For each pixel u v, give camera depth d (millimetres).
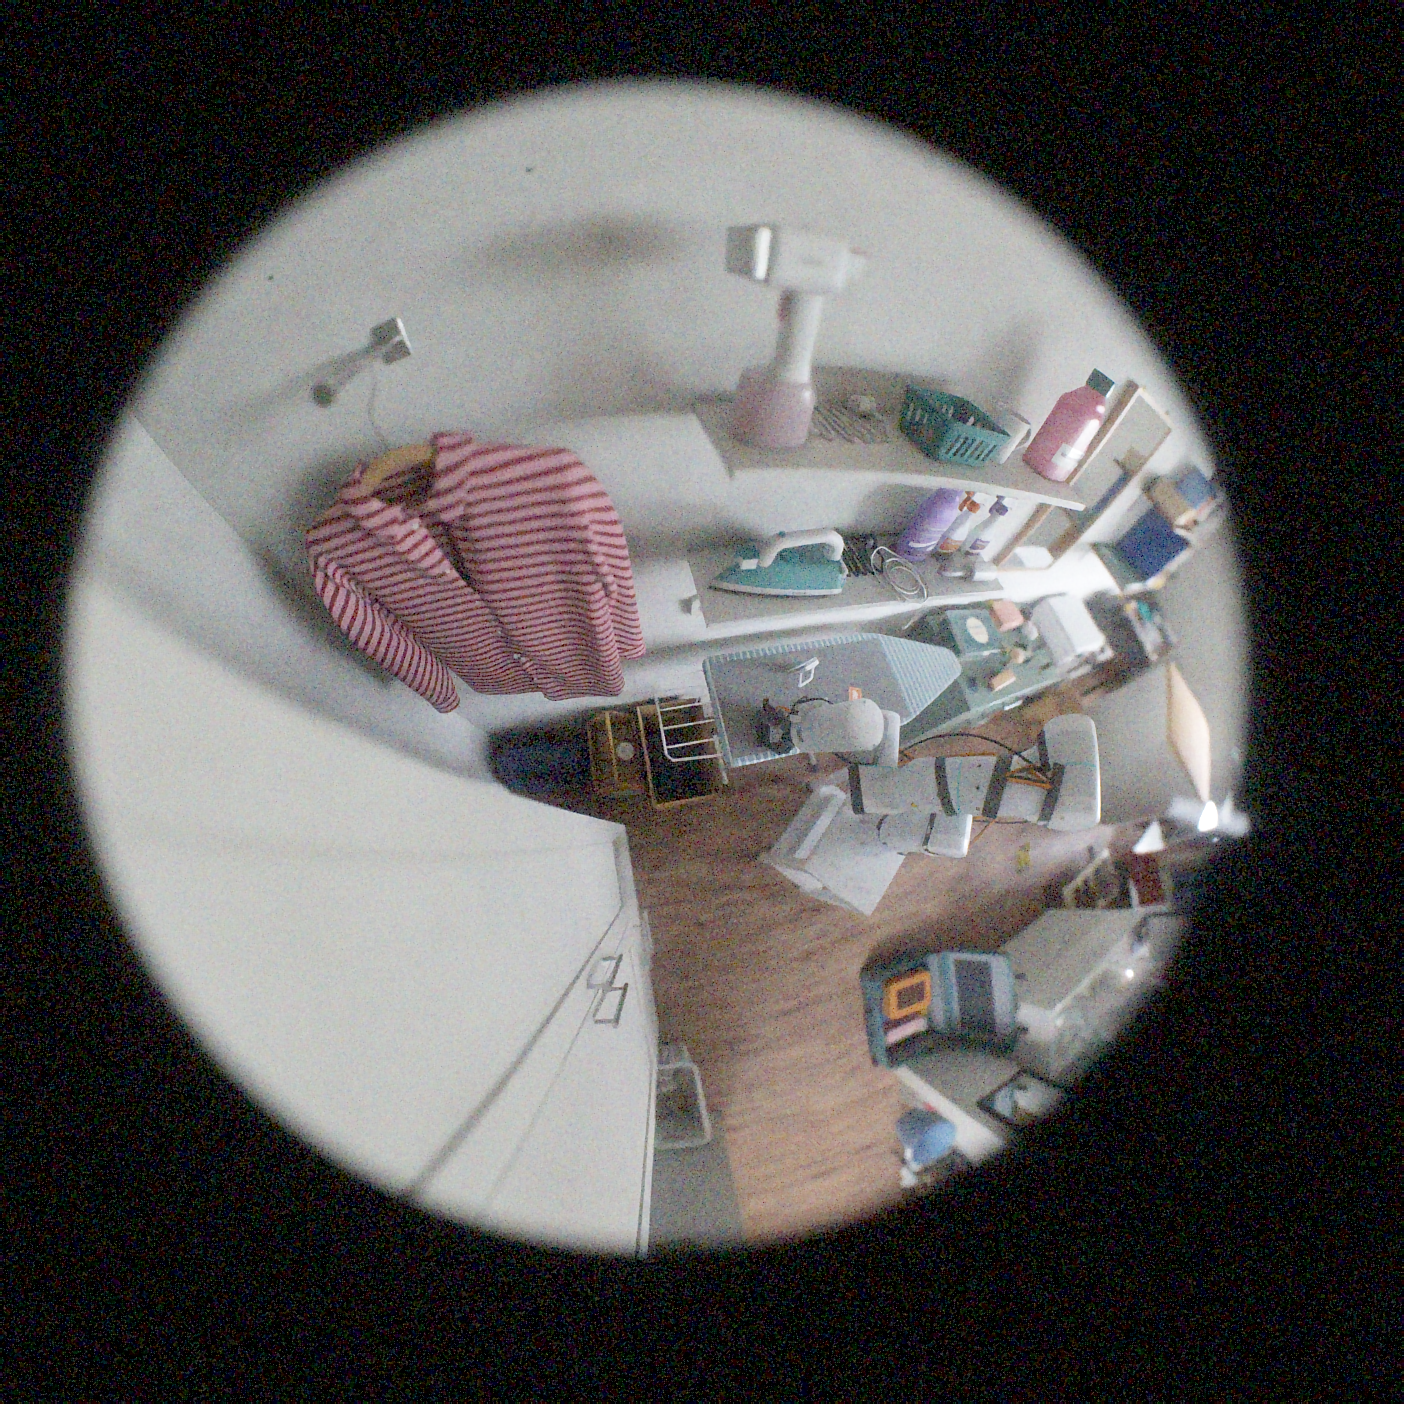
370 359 249
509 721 1548
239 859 82
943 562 768
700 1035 1177
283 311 180
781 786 1732
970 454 427
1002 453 423
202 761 73
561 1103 234
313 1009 82
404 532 432
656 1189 502
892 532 800
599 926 709
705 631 1122
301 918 103
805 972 1296
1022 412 441
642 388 446
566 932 490
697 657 1275
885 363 407
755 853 1555
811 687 1050
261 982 65
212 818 72
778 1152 780
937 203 153
